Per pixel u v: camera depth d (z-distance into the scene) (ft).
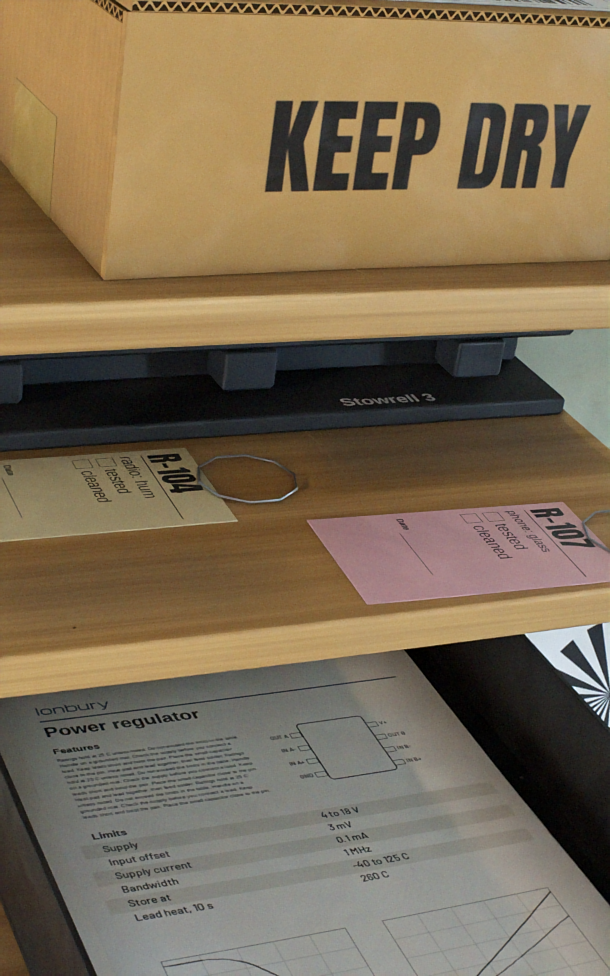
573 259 1.893
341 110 1.683
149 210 1.647
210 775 2.395
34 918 1.972
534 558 2.094
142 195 1.636
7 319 1.582
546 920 2.203
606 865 2.329
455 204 1.793
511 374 2.530
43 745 2.405
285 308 1.693
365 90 1.684
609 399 2.826
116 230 1.642
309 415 2.322
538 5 1.762
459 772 2.475
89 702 2.513
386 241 1.778
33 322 1.594
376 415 2.362
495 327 1.804
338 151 1.704
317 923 2.146
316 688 2.624
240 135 1.650
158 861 2.215
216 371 2.332
